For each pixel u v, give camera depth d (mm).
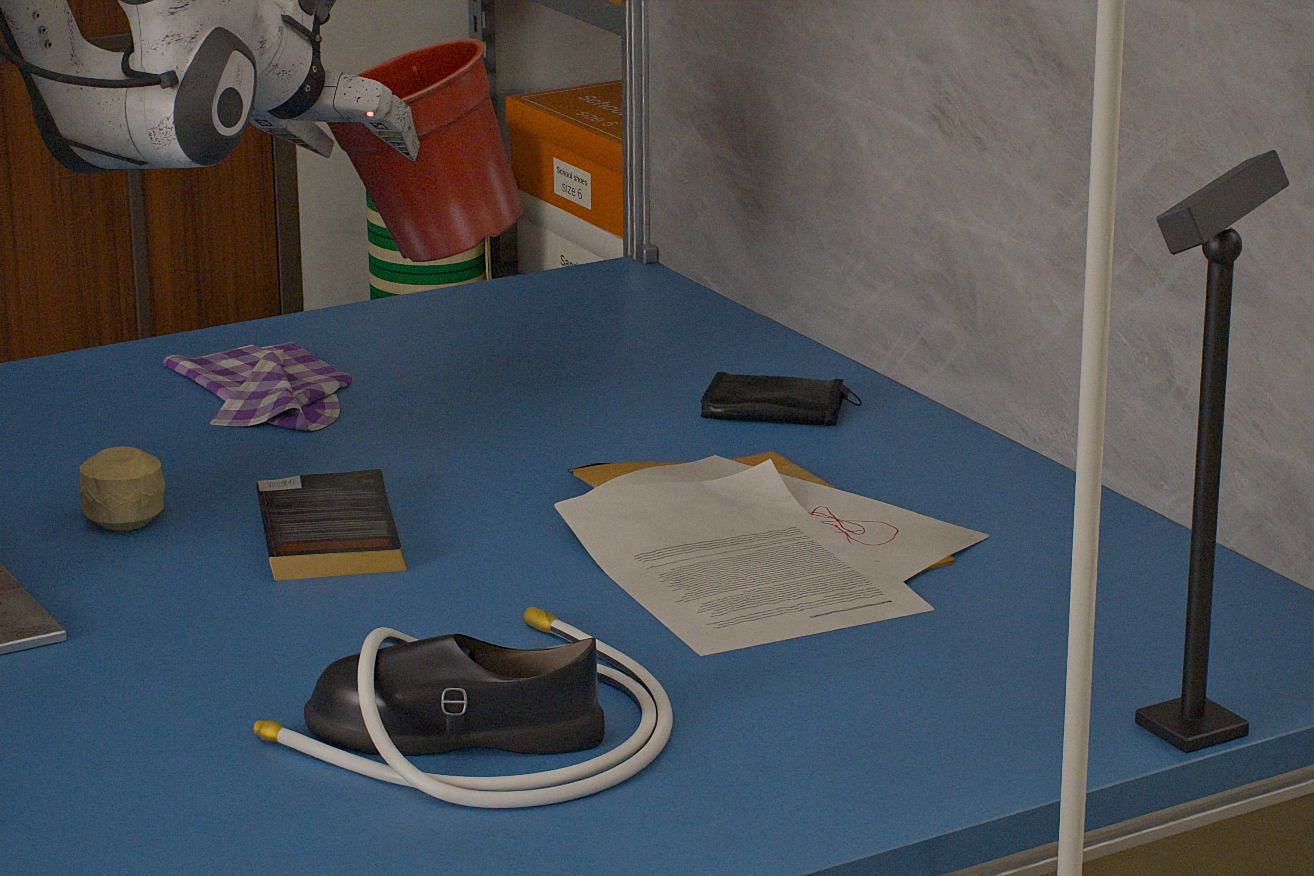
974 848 2085
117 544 2561
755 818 2087
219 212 3686
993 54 2710
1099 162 1800
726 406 2836
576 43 3862
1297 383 2428
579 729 2178
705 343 3060
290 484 2631
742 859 2031
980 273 2790
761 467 2654
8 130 3521
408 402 2896
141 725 2229
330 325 3120
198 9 2419
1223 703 2257
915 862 2061
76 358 3024
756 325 3115
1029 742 2197
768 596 2440
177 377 2968
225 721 2235
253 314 3750
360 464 2739
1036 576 2488
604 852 2041
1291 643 2359
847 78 2927
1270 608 2424
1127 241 2589
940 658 2336
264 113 2624
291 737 2182
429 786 2106
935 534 2567
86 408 2884
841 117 2949
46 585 2478
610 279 3267
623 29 3404
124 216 3625
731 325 3115
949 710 2248
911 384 2925
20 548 2554
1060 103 2637
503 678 2165
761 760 2171
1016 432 2785
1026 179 2701
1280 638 2368
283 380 2916
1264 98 2402
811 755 2178
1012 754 2178
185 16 2412
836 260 3004
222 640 2373
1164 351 2571
